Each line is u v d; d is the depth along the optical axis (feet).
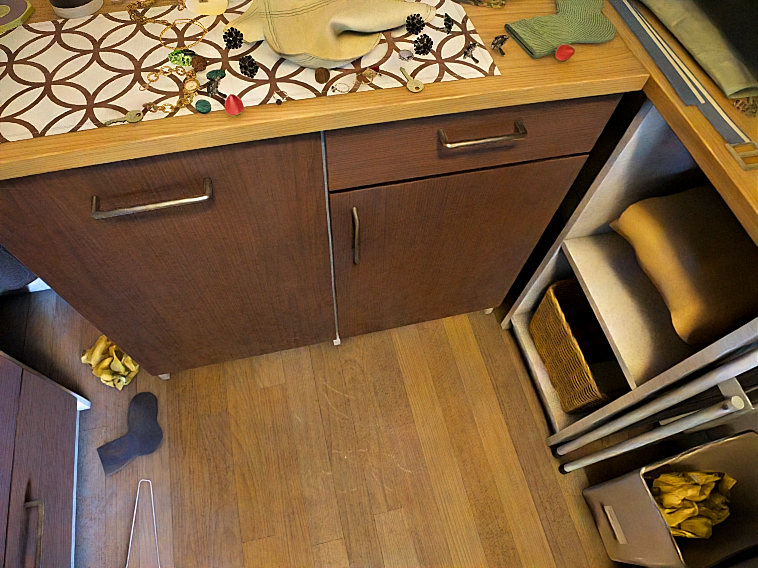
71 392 3.957
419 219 2.973
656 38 2.364
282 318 3.714
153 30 2.238
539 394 4.442
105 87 2.029
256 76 2.095
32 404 3.274
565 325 3.651
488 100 2.150
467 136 2.431
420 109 2.105
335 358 4.570
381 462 4.120
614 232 3.438
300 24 2.233
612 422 3.231
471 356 4.635
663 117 2.222
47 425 3.406
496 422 4.328
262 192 2.427
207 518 3.844
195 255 2.751
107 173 2.077
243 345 3.979
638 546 3.336
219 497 3.926
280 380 4.442
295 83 2.080
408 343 4.676
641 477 3.104
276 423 4.247
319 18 2.242
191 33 2.234
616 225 2.928
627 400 2.980
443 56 2.216
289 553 3.746
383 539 3.824
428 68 2.167
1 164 1.820
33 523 3.010
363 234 2.972
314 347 4.617
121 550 3.697
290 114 1.990
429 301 4.088
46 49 2.148
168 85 2.047
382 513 3.920
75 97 1.993
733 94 2.182
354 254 3.058
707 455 3.761
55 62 2.103
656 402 2.743
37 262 2.468
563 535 3.883
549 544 3.847
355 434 4.229
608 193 2.969
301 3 2.275
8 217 2.150
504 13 2.426
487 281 4.012
